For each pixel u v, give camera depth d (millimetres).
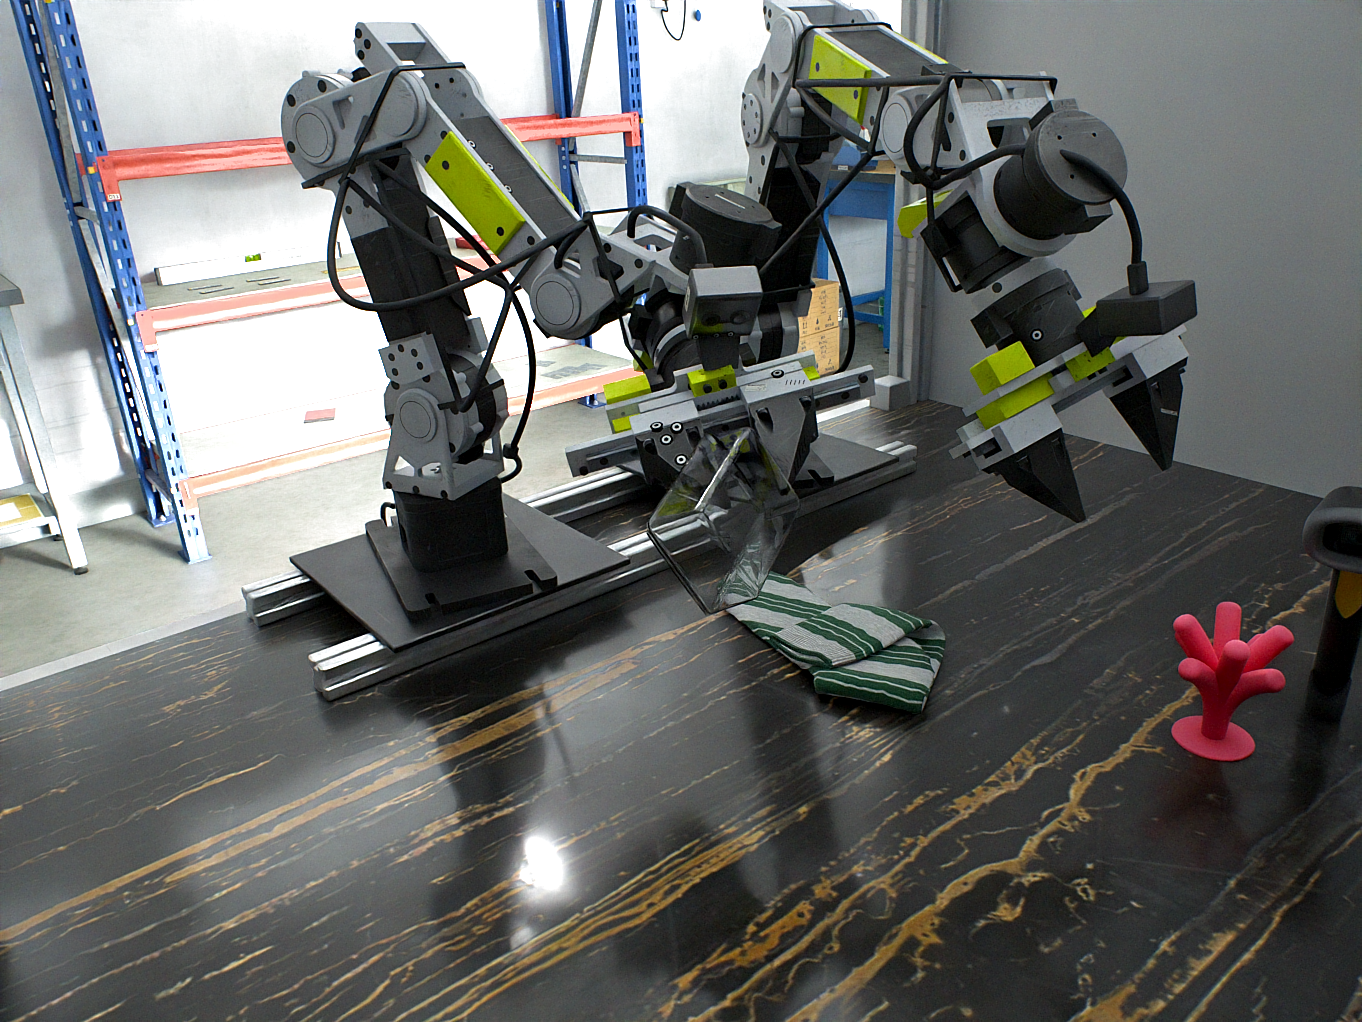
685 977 554
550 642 884
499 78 3956
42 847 674
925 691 759
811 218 847
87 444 3443
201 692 838
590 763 728
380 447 3471
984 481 1164
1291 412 1079
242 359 3670
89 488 3484
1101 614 882
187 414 3609
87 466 3462
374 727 781
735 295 631
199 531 3187
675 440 646
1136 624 864
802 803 678
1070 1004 527
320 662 819
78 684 858
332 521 3446
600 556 948
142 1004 555
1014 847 632
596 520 1116
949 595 926
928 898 597
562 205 803
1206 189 1082
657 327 746
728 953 567
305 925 601
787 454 633
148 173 2826
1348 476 1054
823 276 5209
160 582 3084
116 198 2795
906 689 759
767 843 645
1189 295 633
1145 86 1100
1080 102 1160
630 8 3582
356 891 624
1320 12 960
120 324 3155
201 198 3443
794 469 634
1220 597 899
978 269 691
